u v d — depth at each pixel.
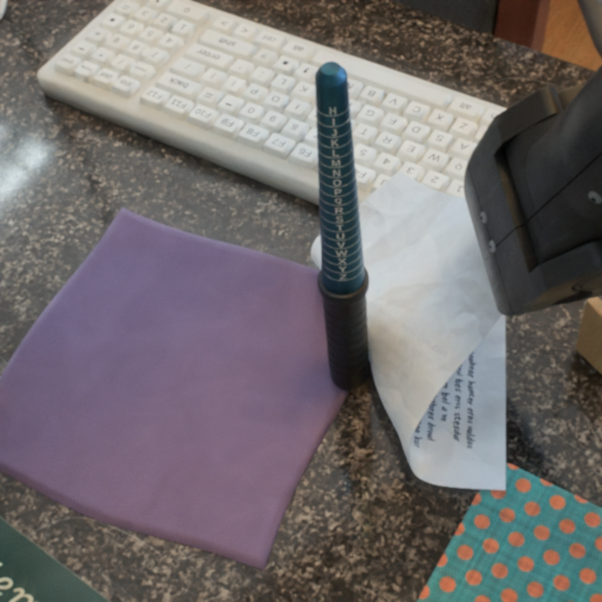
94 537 0.597
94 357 0.665
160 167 0.753
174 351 0.663
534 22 0.854
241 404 0.638
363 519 0.591
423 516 0.590
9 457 0.629
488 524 0.582
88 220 0.730
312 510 0.596
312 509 0.597
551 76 0.776
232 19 0.808
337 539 0.586
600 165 0.405
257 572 0.578
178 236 0.715
